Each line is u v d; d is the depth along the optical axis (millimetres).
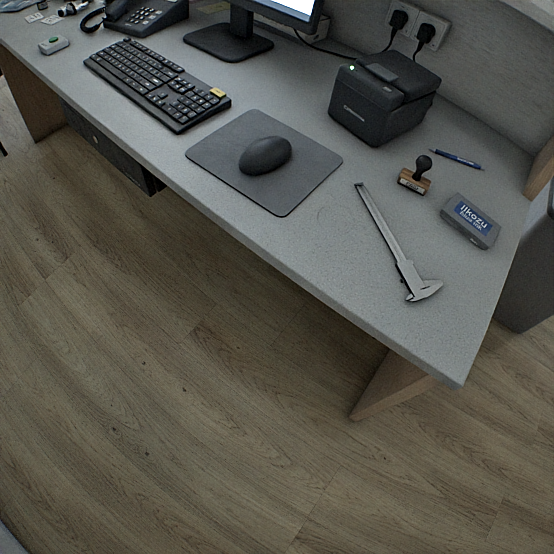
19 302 870
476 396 1255
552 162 670
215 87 600
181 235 1231
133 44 619
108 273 1057
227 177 521
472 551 933
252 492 872
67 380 831
